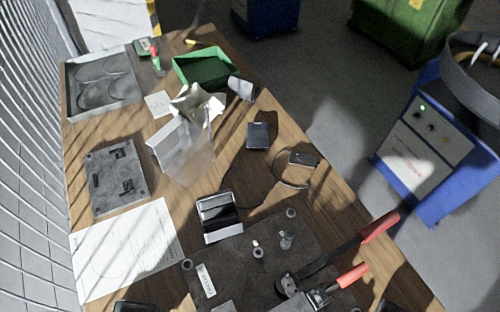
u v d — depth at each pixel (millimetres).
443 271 1234
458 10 1958
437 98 1109
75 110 733
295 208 577
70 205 555
